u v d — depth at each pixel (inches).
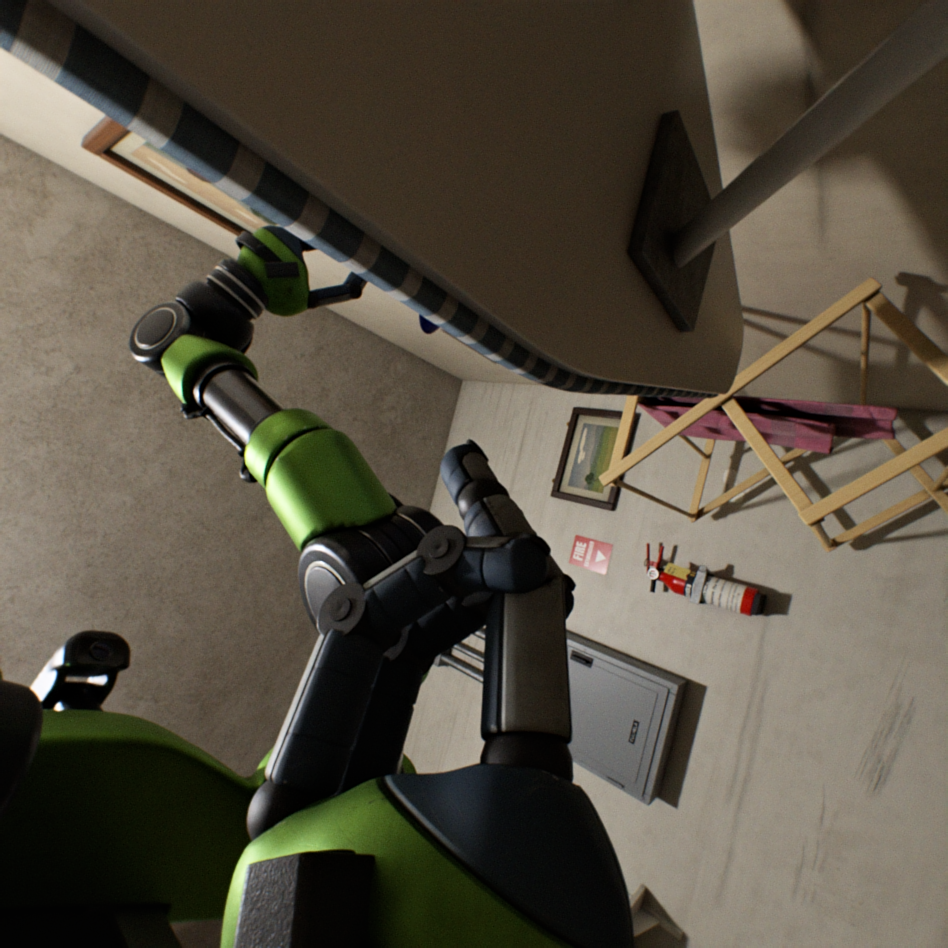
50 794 16.56
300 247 21.19
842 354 43.99
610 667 62.82
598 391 17.65
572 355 14.76
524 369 14.14
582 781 67.04
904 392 48.69
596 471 72.48
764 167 12.92
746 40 19.60
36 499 48.39
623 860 62.44
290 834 4.27
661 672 61.81
